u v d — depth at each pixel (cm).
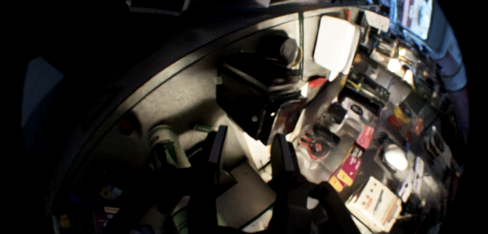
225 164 44.1
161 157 16.3
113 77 33.5
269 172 44.8
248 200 42.3
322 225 5.6
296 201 5.8
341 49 28.3
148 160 22.4
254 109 17.2
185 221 10.7
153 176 5.7
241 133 27.7
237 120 21.2
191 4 78.0
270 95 15.3
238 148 43.2
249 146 31.1
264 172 44.8
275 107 16.1
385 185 29.6
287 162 8.1
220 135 9.2
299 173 7.3
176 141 20.2
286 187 6.8
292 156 9.1
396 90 52.4
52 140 34.1
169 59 20.1
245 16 29.4
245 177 47.9
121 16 50.5
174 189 6.2
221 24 28.1
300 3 39.3
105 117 14.9
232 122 28.6
